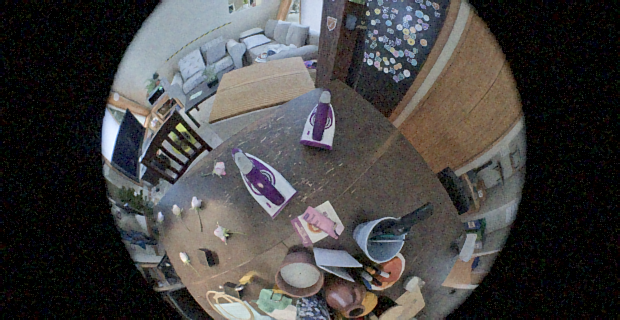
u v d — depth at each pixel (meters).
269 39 2.075
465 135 0.755
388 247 0.259
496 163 0.478
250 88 0.821
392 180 0.457
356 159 0.488
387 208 0.409
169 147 1.364
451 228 0.339
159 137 0.367
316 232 0.367
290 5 1.680
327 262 0.227
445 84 0.751
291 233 0.363
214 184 0.406
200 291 0.158
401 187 0.445
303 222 0.380
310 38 1.518
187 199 0.358
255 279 0.269
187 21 0.649
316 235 0.363
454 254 0.255
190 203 0.354
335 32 0.445
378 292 0.249
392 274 0.264
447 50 0.511
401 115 1.475
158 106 1.207
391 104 1.524
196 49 1.407
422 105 1.135
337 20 0.387
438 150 1.180
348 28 0.401
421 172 0.477
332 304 0.171
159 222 0.257
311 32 1.460
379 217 0.394
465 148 0.797
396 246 0.238
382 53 1.170
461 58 0.422
